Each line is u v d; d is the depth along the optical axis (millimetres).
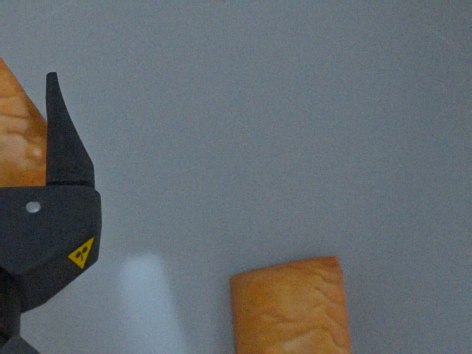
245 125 708
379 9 739
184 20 742
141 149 704
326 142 701
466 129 700
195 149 703
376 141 699
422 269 662
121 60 731
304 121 707
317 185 689
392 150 696
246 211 684
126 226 684
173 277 669
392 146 697
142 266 672
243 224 681
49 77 548
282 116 710
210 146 703
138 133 709
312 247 672
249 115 711
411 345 643
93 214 470
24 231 461
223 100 716
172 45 734
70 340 655
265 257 671
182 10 745
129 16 745
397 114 707
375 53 725
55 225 463
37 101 721
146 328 656
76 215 467
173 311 660
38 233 460
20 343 350
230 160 699
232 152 701
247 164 697
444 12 736
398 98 711
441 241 669
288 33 734
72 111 717
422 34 730
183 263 672
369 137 701
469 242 668
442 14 736
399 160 693
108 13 746
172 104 716
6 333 424
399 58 723
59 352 652
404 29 732
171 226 682
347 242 672
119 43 736
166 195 691
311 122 707
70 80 727
